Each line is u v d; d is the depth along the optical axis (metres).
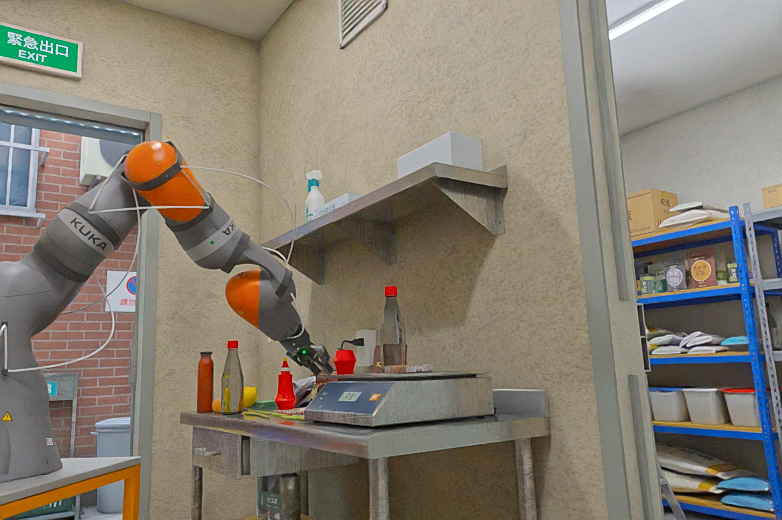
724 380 3.907
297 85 2.694
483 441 1.268
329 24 2.473
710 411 3.577
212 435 1.853
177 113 2.820
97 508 4.348
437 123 1.828
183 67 2.875
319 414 1.421
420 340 1.823
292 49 2.766
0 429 1.210
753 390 3.380
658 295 3.814
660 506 1.271
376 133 2.114
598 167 1.353
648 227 3.983
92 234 1.316
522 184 1.520
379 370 1.747
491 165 1.618
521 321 1.491
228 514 2.646
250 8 2.843
